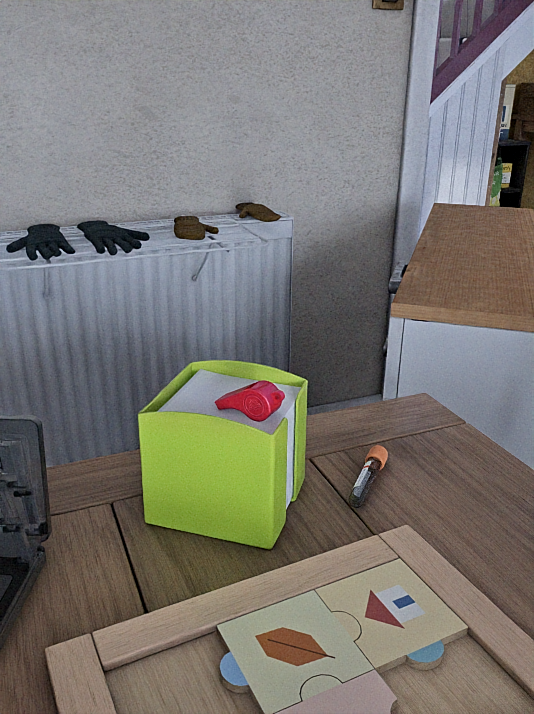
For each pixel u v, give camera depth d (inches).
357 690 14.47
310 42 61.64
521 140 170.60
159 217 62.34
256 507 18.80
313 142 65.42
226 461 18.53
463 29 139.55
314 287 71.65
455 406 36.57
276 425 18.80
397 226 72.13
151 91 57.93
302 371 75.16
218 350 64.46
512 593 17.80
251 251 62.11
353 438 25.16
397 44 64.96
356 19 62.49
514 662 15.14
